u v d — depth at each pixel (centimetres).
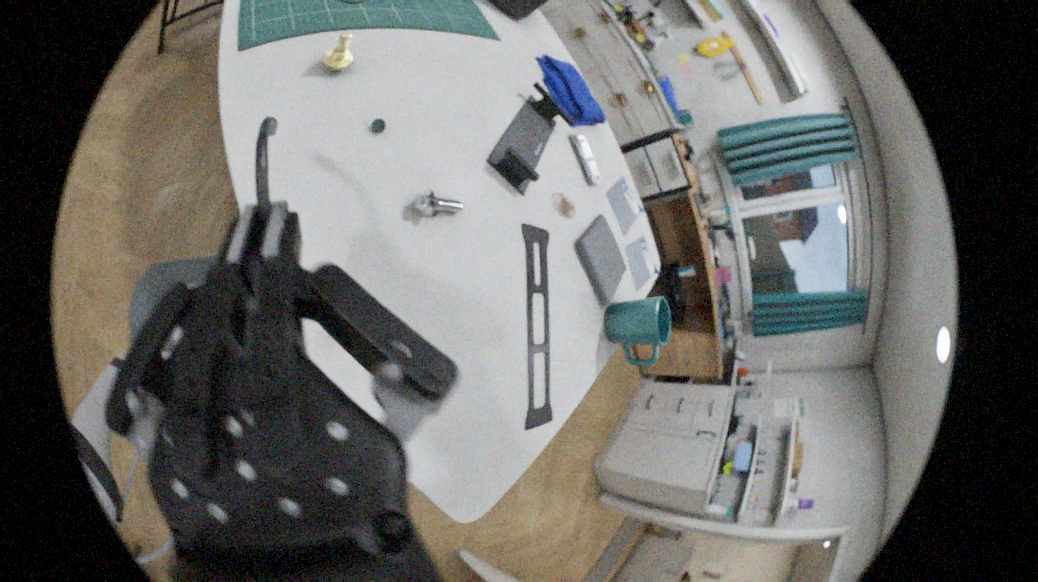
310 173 18.4
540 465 134.9
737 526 88.8
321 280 7.4
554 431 35.1
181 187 41.9
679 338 178.5
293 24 14.0
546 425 34.1
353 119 20.8
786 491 75.0
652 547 218.0
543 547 132.1
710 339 160.2
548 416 34.2
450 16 28.4
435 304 25.7
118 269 23.1
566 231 40.0
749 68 88.3
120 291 24.1
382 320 7.6
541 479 134.7
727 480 124.5
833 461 66.3
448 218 27.3
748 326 180.0
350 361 20.1
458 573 93.1
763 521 78.2
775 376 167.1
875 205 54.1
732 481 121.1
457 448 25.6
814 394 120.6
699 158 153.3
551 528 137.8
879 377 62.1
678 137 128.7
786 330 147.2
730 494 113.5
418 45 25.3
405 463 5.7
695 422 150.7
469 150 29.6
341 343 8.5
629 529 218.2
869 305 78.9
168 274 28.3
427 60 26.2
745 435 145.0
